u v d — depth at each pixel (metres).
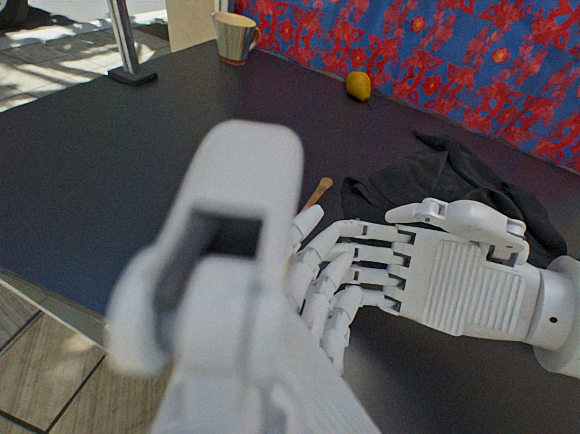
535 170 0.623
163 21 2.899
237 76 0.567
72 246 0.231
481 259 0.175
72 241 0.234
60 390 0.685
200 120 0.416
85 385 0.705
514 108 0.640
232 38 0.556
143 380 0.745
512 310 0.164
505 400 0.230
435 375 0.231
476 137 0.675
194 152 0.359
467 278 0.177
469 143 0.633
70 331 0.780
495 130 0.690
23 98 1.450
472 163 0.537
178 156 0.346
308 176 0.385
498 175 0.515
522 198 0.441
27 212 0.242
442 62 0.628
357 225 0.198
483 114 0.667
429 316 0.189
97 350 0.765
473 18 0.553
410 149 0.529
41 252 0.221
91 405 0.680
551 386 0.250
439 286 0.186
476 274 0.175
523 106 0.639
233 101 0.486
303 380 0.052
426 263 0.194
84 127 0.340
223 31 0.546
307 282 0.130
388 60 0.672
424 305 0.193
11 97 1.431
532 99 0.627
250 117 0.460
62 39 2.049
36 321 0.775
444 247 0.185
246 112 0.469
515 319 0.162
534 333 0.152
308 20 0.642
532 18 0.528
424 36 0.605
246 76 0.579
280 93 0.560
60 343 0.754
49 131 0.320
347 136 0.500
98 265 0.226
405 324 0.259
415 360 0.236
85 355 0.750
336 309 0.152
